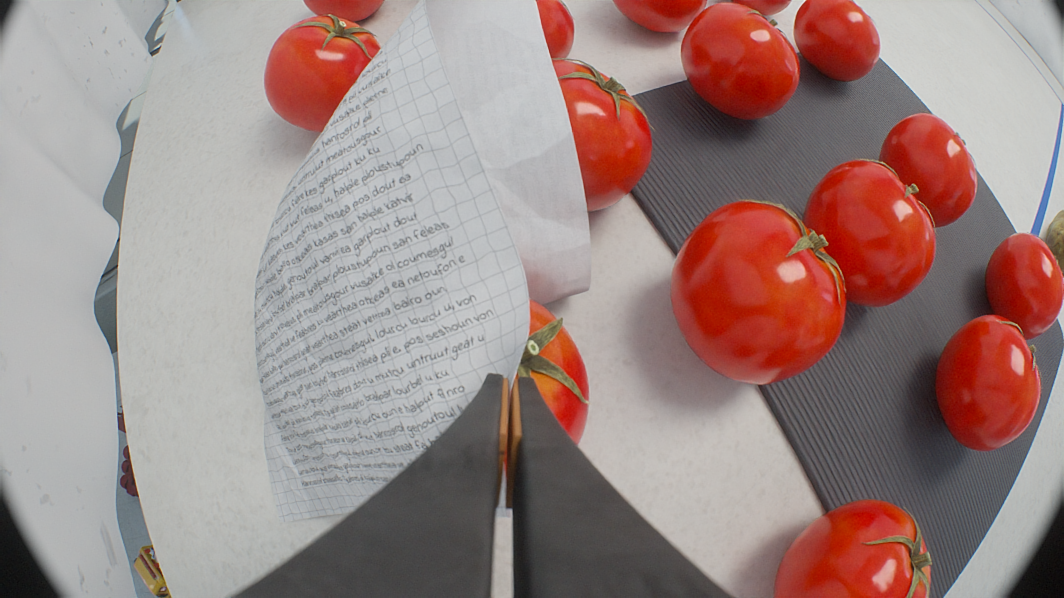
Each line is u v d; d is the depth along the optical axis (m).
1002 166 0.244
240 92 0.251
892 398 0.157
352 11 0.255
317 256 0.111
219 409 0.158
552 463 0.052
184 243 0.196
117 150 0.229
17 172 0.107
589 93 0.152
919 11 0.376
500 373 0.101
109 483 0.127
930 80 0.289
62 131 0.164
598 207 0.177
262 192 0.211
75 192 0.158
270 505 0.141
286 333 0.120
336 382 0.113
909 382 0.159
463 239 0.107
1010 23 0.553
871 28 0.201
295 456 0.140
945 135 0.152
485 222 0.106
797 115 0.237
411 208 0.107
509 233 0.106
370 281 0.108
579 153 0.152
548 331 0.127
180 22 0.320
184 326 0.174
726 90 0.193
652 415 0.163
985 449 0.108
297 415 0.132
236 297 0.183
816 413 0.156
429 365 0.104
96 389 0.140
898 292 0.137
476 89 0.146
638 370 0.171
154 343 0.169
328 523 0.140
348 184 0.108
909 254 0.126
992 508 0.118
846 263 0.145
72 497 0.098
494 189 0.142
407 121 0.105
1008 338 0.107
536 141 0.146
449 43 0.141
